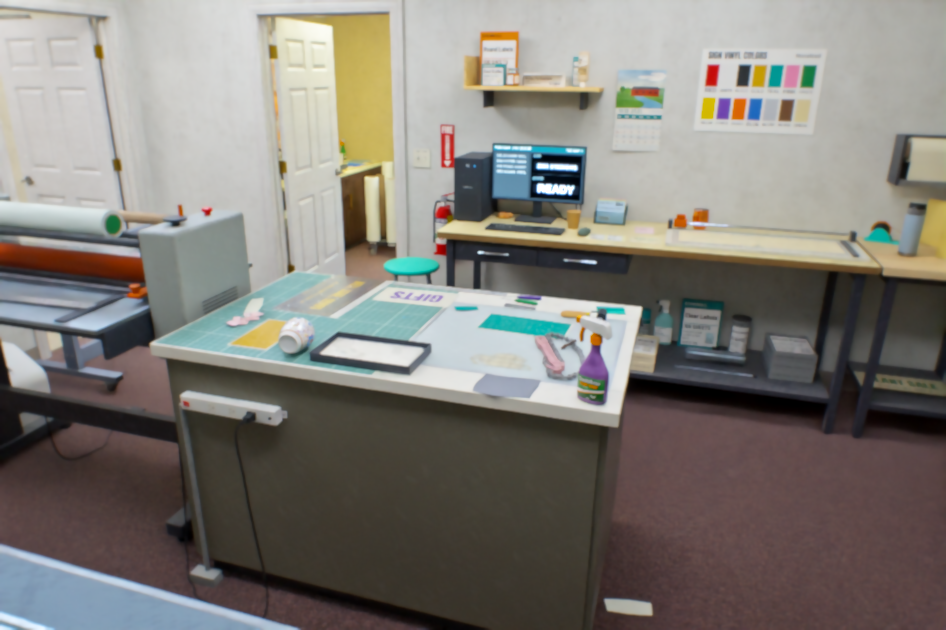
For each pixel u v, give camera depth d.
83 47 4.426
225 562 2.398
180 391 2.139
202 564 2.441
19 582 1.046
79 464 3.052
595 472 1.777
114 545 2.533
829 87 3.392
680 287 3.947
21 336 3.994
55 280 2.559
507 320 2.304
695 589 2.342
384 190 6.555
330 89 5.217
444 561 2.034
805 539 2.598
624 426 3.427
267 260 4.749
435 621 2.180
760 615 2.229
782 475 3.015
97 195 4.796
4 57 4.682
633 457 3.150
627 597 2.304
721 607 2.263
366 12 3.984
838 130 3.441
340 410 1.968
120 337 2.243
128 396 3.695
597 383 1.700
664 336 3.923
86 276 2.726
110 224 2.402
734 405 3.652
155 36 4.465
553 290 4.192
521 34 3.761
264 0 4.135
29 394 2.841
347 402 1.951
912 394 3.348
